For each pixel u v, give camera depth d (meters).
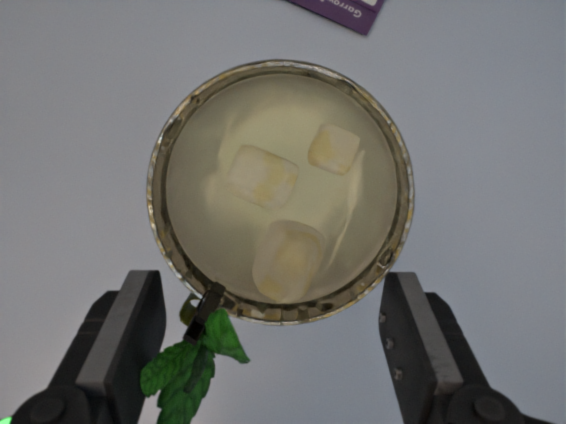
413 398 0.095
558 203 0.354
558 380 0.314
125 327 0.095
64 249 0.321
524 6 0.412
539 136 0.372
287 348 0.309
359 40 0.390
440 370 0.088
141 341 0.102
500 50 0.396
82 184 0.336
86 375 0.084
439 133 0.367
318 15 0.396
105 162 0.343
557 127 0.375
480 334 0.320
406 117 0.370
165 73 0.369
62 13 0.381
